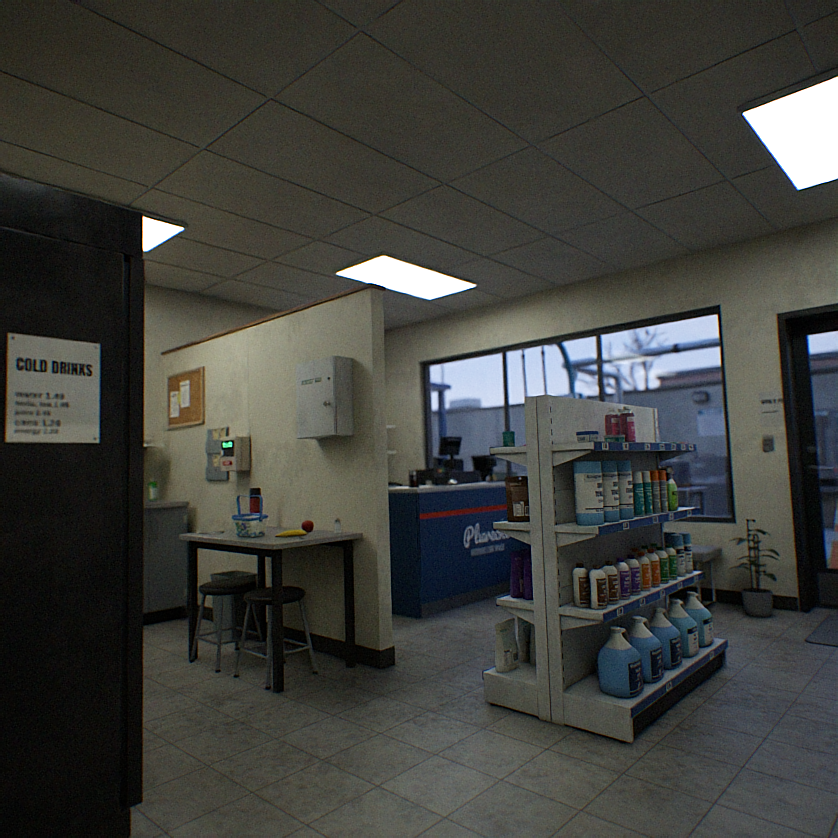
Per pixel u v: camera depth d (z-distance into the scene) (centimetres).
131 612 188.4
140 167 332.0
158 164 329.4
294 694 305.5
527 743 243.6
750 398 464.9
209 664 358.3
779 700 278.8
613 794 204.1
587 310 559.0
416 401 699.0
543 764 226.1
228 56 246.2
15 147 308.3
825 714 262.1
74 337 182.6
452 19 229.7
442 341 675.8
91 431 183.6
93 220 189.1
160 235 417.3
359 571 355.2
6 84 259.2
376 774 222.5
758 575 429.6
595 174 356.4
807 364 458.8
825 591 446.0
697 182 370.8
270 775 224.3
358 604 354.8
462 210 400.5
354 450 362.1
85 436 182.3
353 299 367.7
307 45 241.2
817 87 273.2
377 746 245.1
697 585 448.1
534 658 294.8
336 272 506.7
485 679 286.5
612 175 358.3
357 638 354.3
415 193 373.7
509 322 616.6
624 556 314.1
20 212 174.7
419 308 641.6
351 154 325.3
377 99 277.8
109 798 179.9
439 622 439.3
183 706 294.2
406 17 228.0
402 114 290.1
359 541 356.2
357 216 404.8
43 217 179.0
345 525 365.0
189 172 339.2
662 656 273.3
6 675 163.8
